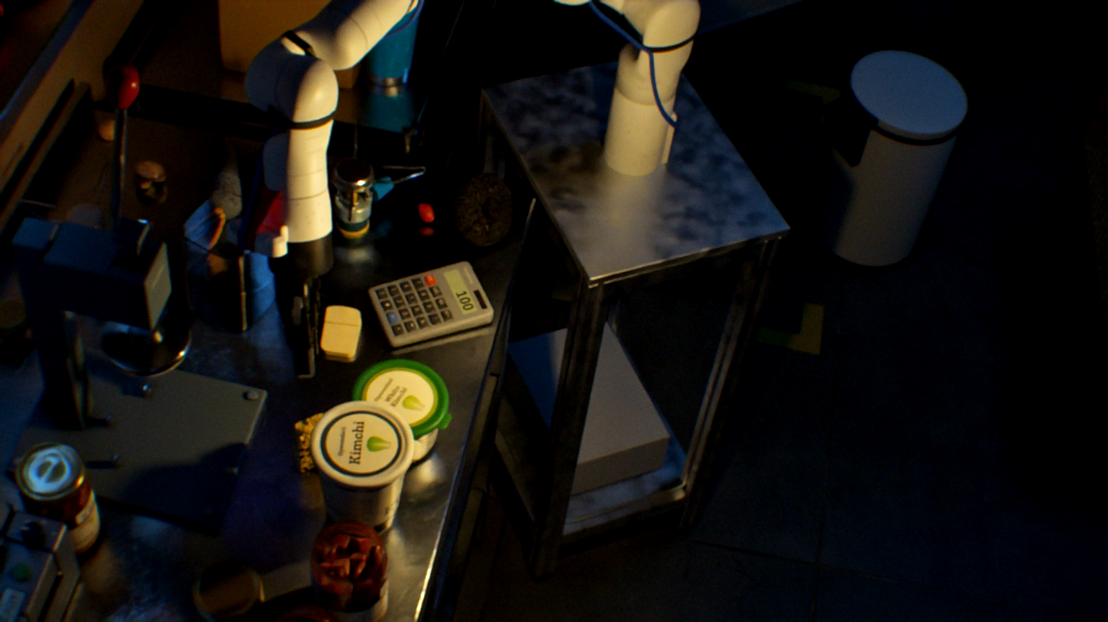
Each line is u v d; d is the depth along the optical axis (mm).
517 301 3210
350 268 2060
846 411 3105
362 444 1703
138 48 2458
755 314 2396
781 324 3243
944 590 2841
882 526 2924
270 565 1747
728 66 3790
